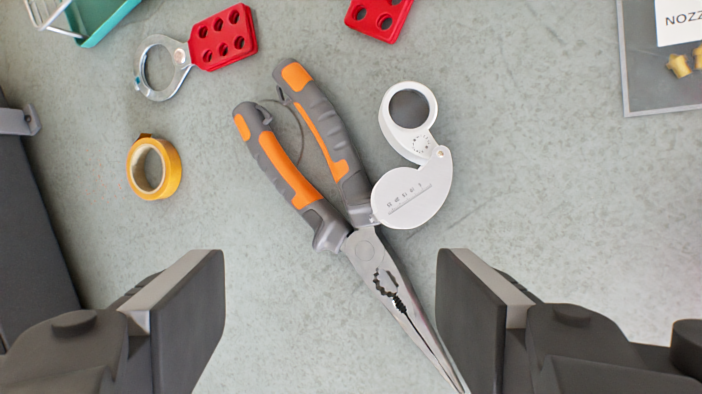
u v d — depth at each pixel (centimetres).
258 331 30.8
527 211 22.7
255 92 29.7
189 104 32.4
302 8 27.7
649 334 20.7
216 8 30.7
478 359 7.3
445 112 24.2
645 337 20.8
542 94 22.0
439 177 21.9
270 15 28.8
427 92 22.7
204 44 30.2
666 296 20.3
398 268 24.4
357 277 27.2
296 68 26.0
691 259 19.8
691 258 19.8
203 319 8.3
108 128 36.4
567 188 21.8
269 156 26.8
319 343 28.7
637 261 20.7
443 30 24.0
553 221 22.2
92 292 38.7
